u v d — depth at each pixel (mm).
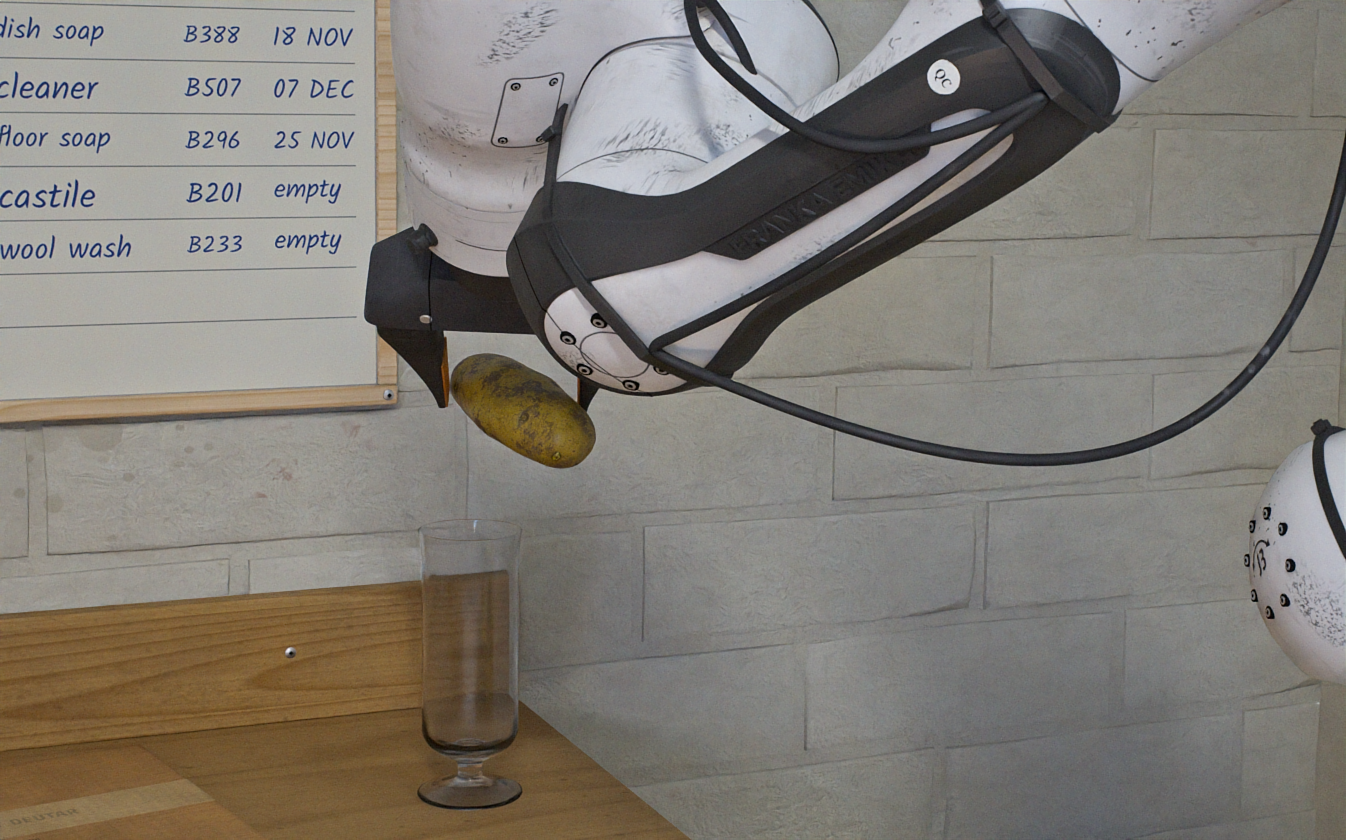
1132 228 1752
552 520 1589
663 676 1638
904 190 718
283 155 1458
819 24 850
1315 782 1912
